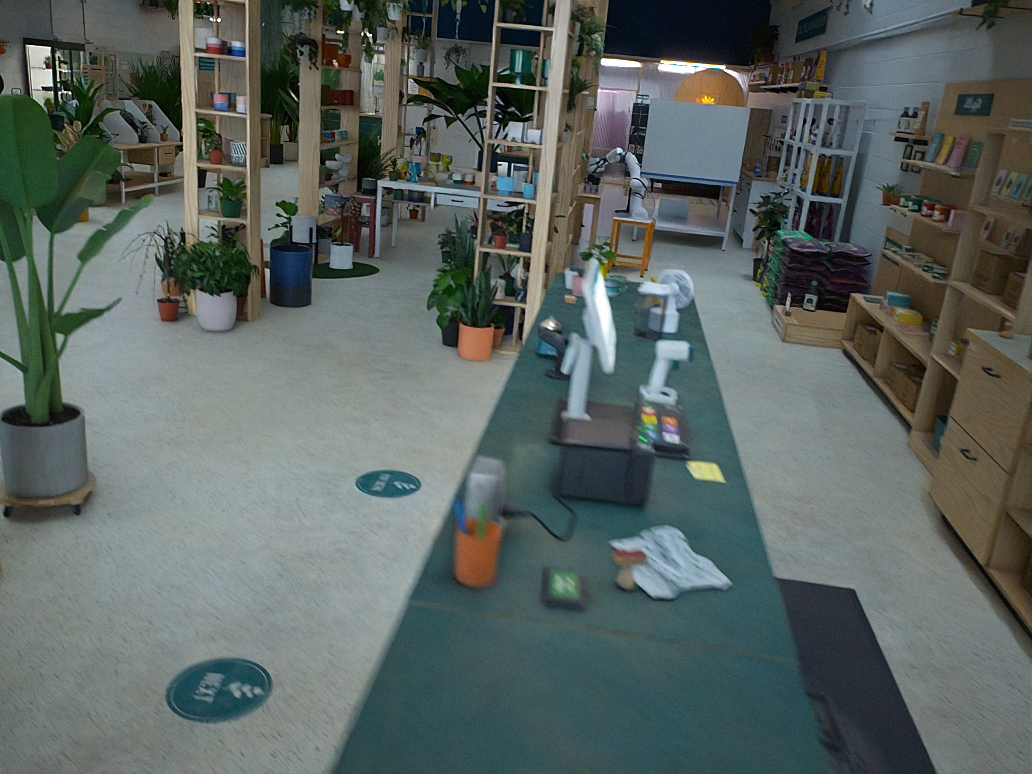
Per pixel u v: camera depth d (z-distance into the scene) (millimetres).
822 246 7640
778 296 7902
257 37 5823
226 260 5732
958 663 3089
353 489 3929
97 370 5067
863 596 3460
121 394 4751
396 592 3180
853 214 8527
